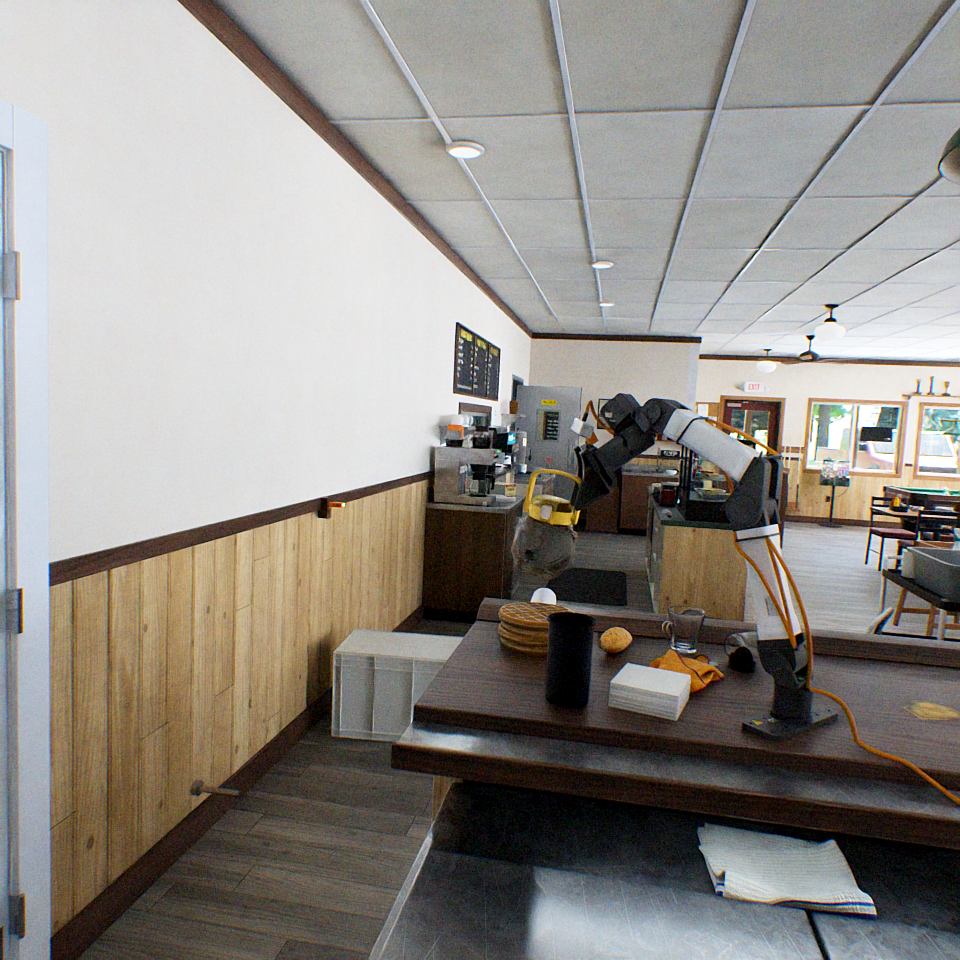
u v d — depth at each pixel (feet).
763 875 3.814
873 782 3.680
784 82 9.074
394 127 11.097
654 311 27.671
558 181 13.227
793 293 22.651
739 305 25.433
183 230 7.668
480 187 13.787
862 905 3.549
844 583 25.391
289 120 9.828
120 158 6.666
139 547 7.216
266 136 9.249
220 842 8.598
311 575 11.513
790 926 3.360
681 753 3.883
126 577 7.121
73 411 6.293
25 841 5.984
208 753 8.821
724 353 41.701
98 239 6.457
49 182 5.878
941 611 10.448
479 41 8.440
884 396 40.907
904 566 12.479
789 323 29.060
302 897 7.699
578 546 30.345
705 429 4.374
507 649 5.233
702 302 25.188
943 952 3.238
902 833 3.321
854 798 3.508
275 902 7.601
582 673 4.217
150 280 7.192
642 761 3.788
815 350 38.013
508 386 30.025
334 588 12.508
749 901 3.526
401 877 8.111
